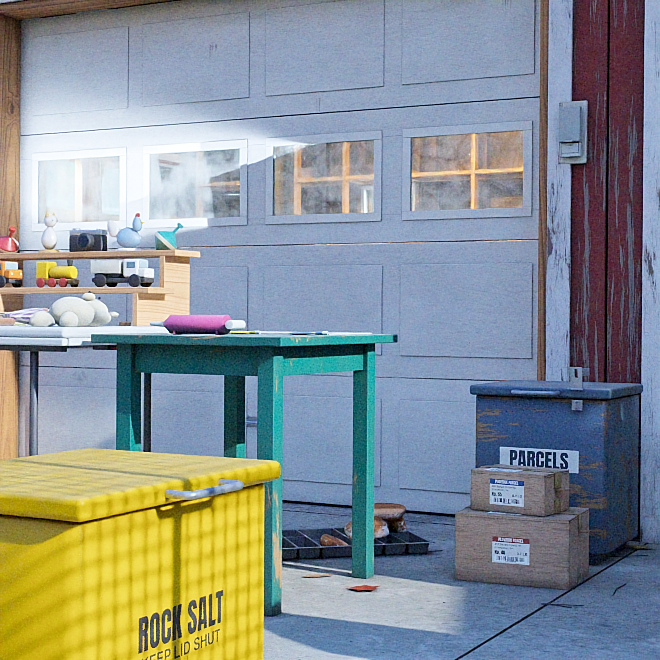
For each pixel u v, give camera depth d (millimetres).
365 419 3809
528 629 3209
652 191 4457
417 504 5070
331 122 5241
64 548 1697
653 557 4190
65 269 4141
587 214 4584
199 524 1949
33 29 5955
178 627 1902
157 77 5629
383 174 5134
